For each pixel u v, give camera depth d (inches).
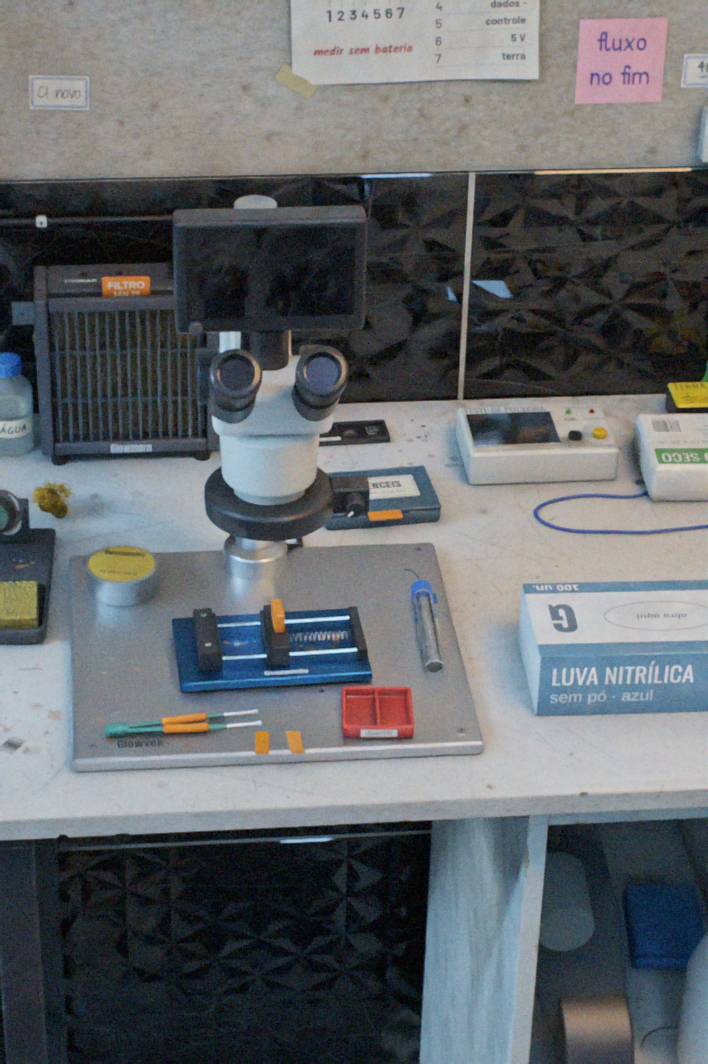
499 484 83.43
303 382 64.23
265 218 65.32
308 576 77.35
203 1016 103.25
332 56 81.25
